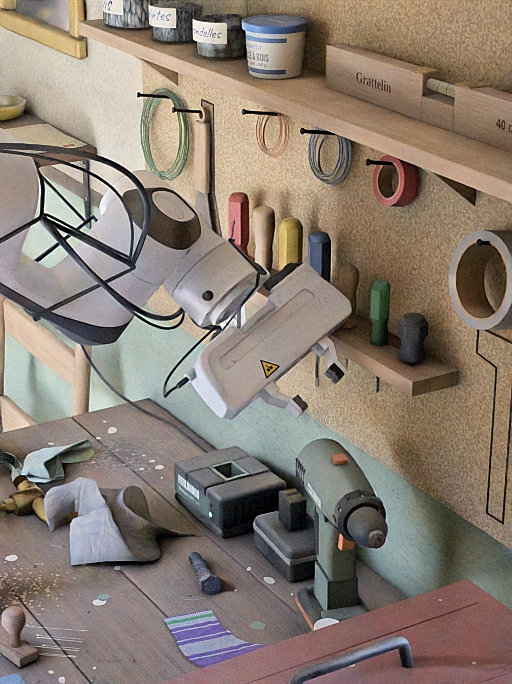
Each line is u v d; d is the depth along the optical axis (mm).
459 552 1729
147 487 2093
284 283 1695
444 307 1636
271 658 1433
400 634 1471
